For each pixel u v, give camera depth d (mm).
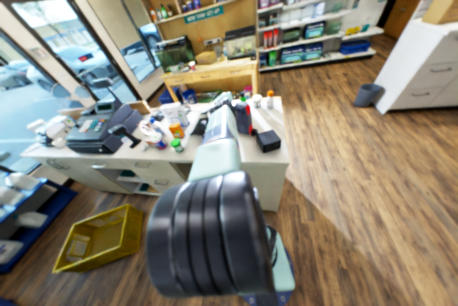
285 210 1363
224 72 2002
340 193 1360
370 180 1380
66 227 1757
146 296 1160
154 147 996
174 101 2737
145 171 1155
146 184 1760
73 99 1982
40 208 1951
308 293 987
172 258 104
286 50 3020
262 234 101
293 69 3283
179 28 2168
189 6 1852
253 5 1835
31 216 1714
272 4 2658
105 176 1461
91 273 1358
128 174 1532
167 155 912
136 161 1047
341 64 2970
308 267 1072
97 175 1461
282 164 710
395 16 3138
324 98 2352
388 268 985
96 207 1863
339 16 2760
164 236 109
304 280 1032
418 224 1101
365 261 1030
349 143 1697
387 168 1419
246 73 1957
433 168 1333
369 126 1797
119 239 1512
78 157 1131
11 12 1738
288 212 1347
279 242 581
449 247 989
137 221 1538
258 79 2518
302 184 1493
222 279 97
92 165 1274
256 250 93
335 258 1073
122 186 1636
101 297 1219
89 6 2507
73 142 1069
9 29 1717
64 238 1663
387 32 3341
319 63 3083
